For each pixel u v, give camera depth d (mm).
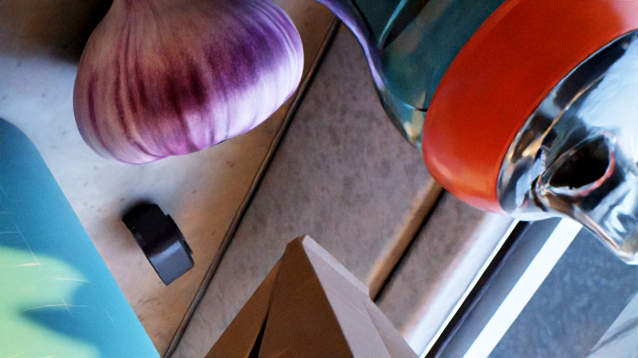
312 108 426
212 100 320
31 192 342
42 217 336
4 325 305
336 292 113
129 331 326
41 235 330
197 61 318
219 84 319
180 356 519
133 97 324
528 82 237
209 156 432
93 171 409
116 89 326
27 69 358
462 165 256
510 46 237
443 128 253
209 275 495
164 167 425
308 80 427
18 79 360
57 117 380
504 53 238
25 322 307
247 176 453
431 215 399
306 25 401
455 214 389
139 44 323
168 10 325
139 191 429
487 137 247
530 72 237
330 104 418
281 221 451
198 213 456
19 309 309
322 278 113
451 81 246
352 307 113
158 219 427
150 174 425
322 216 432
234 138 431
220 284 488
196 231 465
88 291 325
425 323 416
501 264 400
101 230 436
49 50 356
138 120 325
